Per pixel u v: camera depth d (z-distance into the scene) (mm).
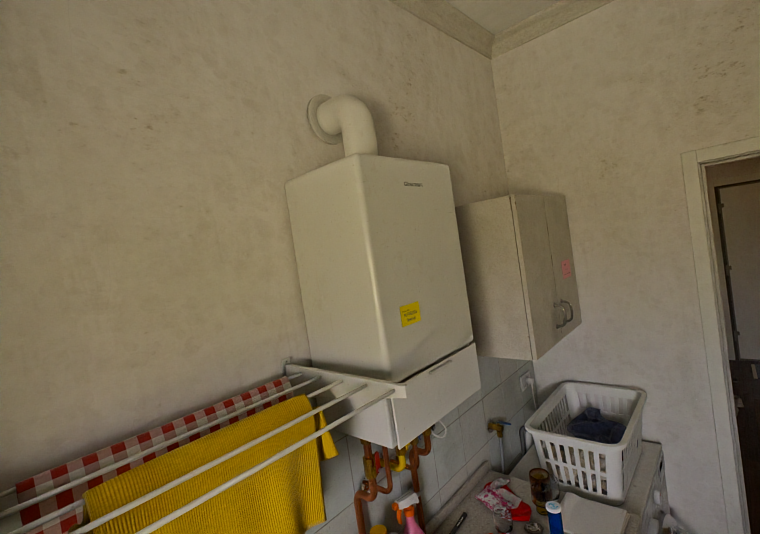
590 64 1845
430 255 1046
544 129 2019
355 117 1079
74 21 760
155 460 582
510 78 2105
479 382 1173
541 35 1974
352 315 940
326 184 947
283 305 1048
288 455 717
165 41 884
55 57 733
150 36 861
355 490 1165
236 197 976
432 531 1382
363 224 880
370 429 945
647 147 1735
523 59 2048
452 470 1536
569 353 2068
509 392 1956
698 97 1600
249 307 975
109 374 750
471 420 1672
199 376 872
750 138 1503
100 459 651
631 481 1576
